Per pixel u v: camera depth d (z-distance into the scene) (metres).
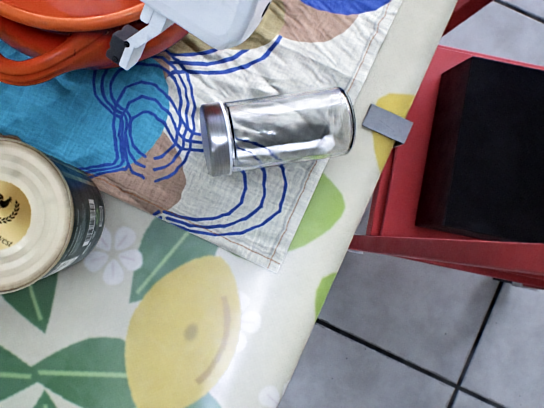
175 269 0.399
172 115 0.406
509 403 1.126
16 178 0.278
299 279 0.399
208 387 0.392
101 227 0.386
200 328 0.395
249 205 0.402
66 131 0.405
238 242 0.400
